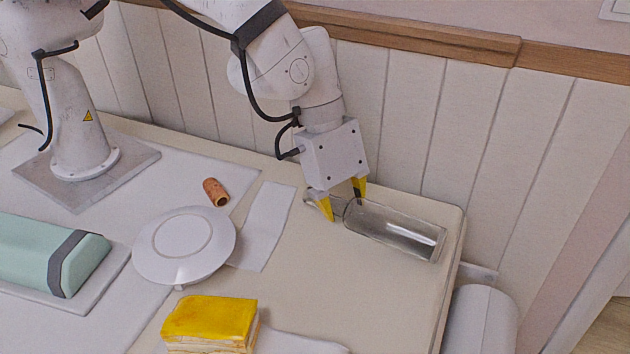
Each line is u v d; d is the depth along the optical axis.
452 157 0.834
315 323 0.638
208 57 0.913
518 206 0.844
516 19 0.651
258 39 0.525
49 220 0.787
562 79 0.673
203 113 1.021
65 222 0.784
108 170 0.859
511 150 0.778
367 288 0.681
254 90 0.604
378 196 0.830
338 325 0.635
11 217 0.696
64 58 1.091
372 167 0.924
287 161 0.915
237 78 0.619
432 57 0.730
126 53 0.998
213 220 0.703
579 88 0.672
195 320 0.572
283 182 0.860
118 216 0.794
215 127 1.034
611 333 1.359
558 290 0.940
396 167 0.900
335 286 0.684
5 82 1.253
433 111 0.790
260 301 0.667
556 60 0.657
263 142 1.003
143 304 0.661
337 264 0.715
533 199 0.822
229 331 0.557
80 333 0.627
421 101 0.787
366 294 0.673
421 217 0.790
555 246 0.868
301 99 0.663
